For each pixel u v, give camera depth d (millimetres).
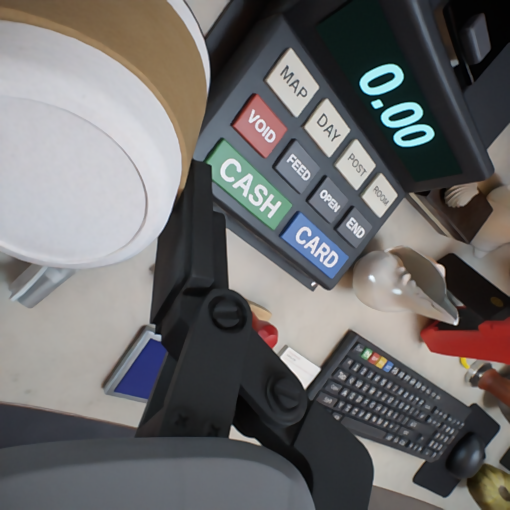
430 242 472
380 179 322
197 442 55
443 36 277
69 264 79
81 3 74
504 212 447
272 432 75
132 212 73
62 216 71
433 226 456
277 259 361
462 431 751
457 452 752
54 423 418
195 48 114
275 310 392
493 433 824
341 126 282
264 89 248
